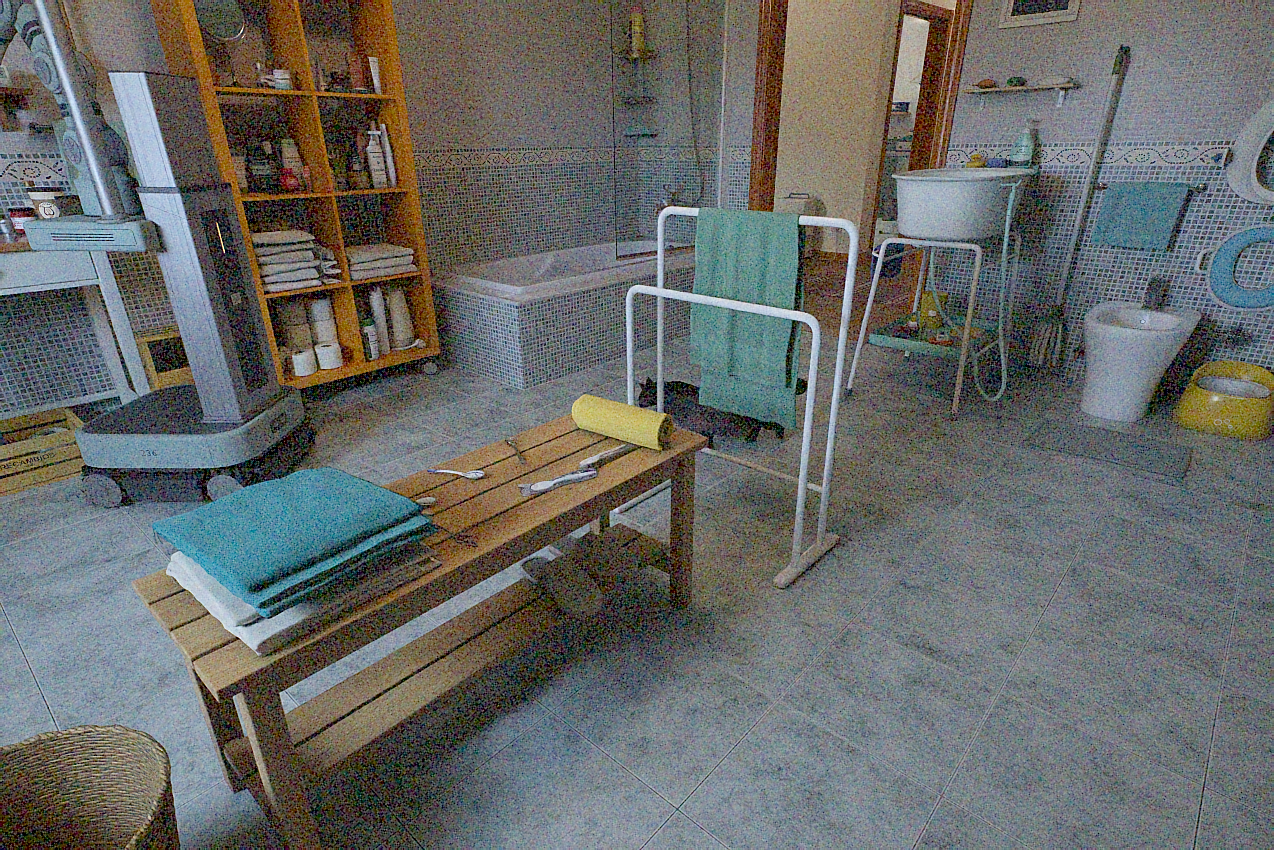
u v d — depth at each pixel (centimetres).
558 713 143.3
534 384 329.5
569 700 146.5
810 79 614.6
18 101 237.7
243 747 119.4
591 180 437.0
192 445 212.7
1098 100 293.3
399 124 301.4
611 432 156.6
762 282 180.5
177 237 199.7
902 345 297.2
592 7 403.5
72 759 104.2
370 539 105.9
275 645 94.3
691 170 437.8
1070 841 117.6
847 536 205.1
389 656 139.4
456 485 138.6
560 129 408.7
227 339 215.0
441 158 357.1
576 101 412.2
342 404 310.2
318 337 315.7
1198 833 119.3
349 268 305.1
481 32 355.9
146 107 187.6
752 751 134.2
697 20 372.3
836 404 177.9
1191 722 141.0
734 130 409.2
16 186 243.7
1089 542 201.5
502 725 140.6
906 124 940.3
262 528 104.3
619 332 365.1
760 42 380.8
